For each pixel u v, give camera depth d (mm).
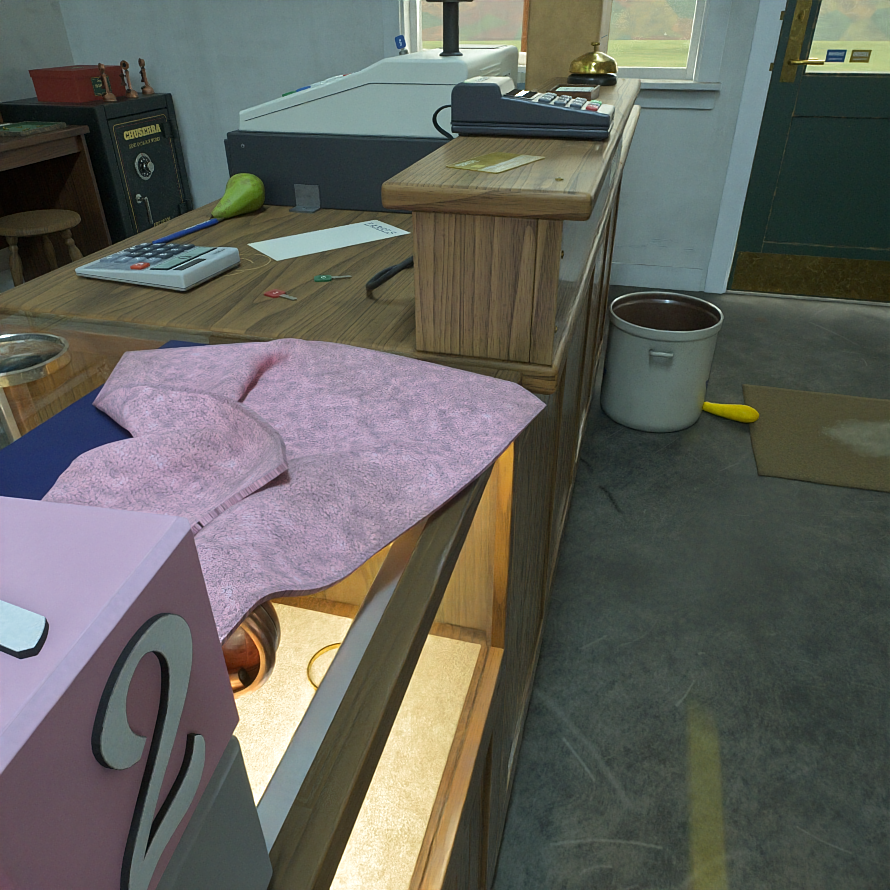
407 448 470
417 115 991
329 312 724
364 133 1024
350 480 422
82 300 759
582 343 1516
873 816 1209
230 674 314
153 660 162
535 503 969
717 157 3103
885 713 1384
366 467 438
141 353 631
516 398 559
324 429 516
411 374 592
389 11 3134
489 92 725
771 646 1530
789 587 1683
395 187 564
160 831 167
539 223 554
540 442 922
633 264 3423
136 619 154
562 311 642
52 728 130
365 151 1029
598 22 1308
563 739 1340
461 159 646
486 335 615
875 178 3000
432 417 529
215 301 754
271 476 387
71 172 3114
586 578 1715
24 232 2665
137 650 151
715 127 3046
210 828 199
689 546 1813
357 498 416
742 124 2998
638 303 2386
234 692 314
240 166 1092
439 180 569
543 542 1205
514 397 559
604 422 2352
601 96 1072
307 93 1016
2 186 3248
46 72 3175
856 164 2992
